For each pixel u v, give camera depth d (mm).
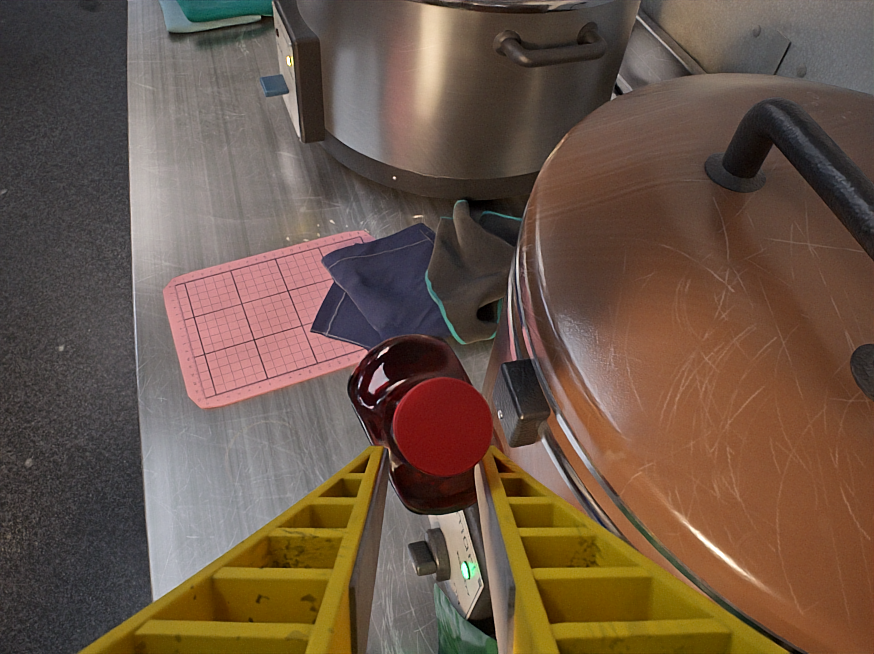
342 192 796
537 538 111
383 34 631
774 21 735
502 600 102
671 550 240
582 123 369
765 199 294
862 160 317
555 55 600
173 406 600
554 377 274
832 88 374
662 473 236
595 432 253
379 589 513
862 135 335
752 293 259
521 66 603
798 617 211
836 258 271
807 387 234
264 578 95
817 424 227
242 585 95
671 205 292
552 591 95
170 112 874
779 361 240
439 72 644
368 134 736
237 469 566
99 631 1276
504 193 774
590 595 95
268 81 780
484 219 758
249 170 810
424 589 515
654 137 330
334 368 635
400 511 554
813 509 218
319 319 667
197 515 538
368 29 636
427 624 499
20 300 1775
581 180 324
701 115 340
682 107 350
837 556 212
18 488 1445
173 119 865
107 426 1561
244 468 568
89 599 1313
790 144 258
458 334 649
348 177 814
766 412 233
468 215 725
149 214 751
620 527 264
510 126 698
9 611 1281
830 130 335
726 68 828
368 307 656
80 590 1322
